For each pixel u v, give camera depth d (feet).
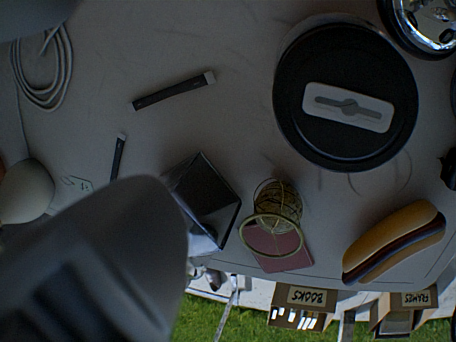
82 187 1.389
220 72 0.798
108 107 1.015
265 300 5.981
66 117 1.133
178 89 0.849
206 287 6.436
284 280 1.274
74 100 1.056
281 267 1.182
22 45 0.973
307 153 0.436
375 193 0.843
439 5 0.349
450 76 0.529
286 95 0.394
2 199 1.189
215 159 0.989
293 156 0.879
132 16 0.765
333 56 0.336
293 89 0.385
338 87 0.357
